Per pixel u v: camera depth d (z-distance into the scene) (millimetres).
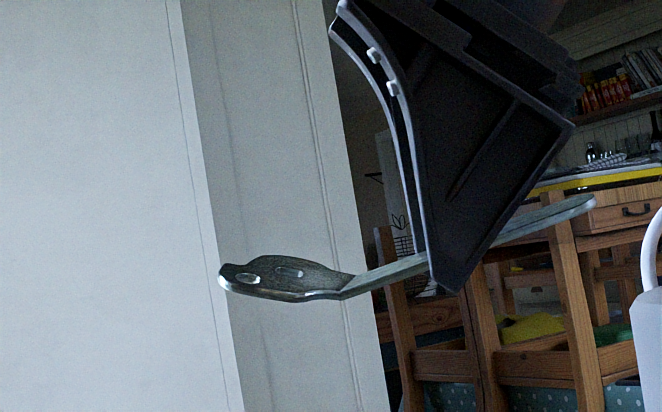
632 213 2240
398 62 367
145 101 1335
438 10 401
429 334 4215
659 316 165
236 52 1487
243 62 1495
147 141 1329
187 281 1331
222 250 1397
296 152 1547
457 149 384
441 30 364
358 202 8304
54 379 1235
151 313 1303
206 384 1325
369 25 364
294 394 1464
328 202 1575
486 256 2558
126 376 1277
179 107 1356
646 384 177
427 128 383
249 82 1497
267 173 1495
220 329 1344
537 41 371
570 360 2248
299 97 1572
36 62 1273
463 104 383
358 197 8294
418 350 2857
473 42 381
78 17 1306
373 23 364
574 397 2303
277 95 1537
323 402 1505
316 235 1551
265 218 1478
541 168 373
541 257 5538
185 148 1353
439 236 387
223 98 1447
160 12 1360
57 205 1264
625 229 2299
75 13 1305
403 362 2875
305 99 1581
